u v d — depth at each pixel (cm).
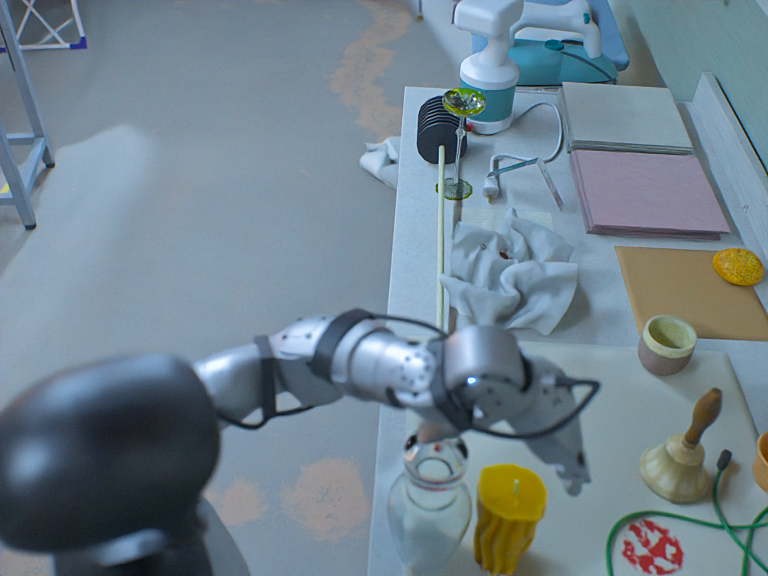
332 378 65.1
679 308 113.1
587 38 160.4
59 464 40.8
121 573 50.7
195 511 46.2
